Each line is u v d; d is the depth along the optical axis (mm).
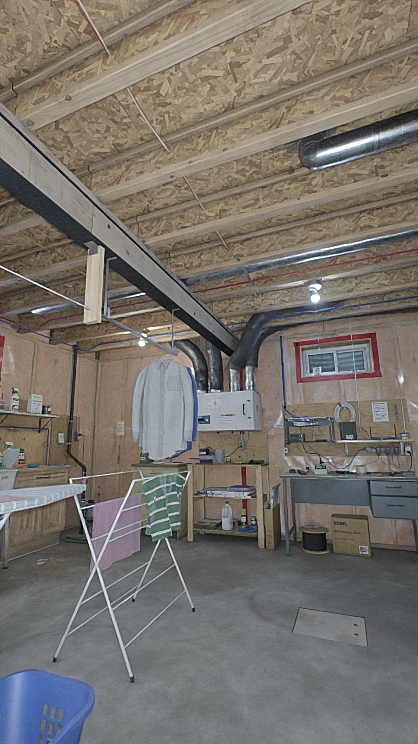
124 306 3501
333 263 2830
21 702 1191
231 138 1644
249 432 4253
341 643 1846
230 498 3790
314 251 2523
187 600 2386
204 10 1185
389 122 1557
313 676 1586
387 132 1565
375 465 3684
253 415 3798
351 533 3342
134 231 2416
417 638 1884
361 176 1872
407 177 1776
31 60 1428
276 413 4178
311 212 2384
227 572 2905
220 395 3979
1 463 3553
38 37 1348
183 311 2880
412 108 1654
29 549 3506
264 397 4274
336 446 3838
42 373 4351
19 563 3203
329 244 2360
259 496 3680
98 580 2767
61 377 4657
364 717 1344
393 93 1355
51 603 2368
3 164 1368
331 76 1473
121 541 2127
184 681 1564
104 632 1987
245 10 1086
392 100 1376
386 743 1226
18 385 4012
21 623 2102
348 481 3679
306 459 3950
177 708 1403
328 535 3732
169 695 1477
